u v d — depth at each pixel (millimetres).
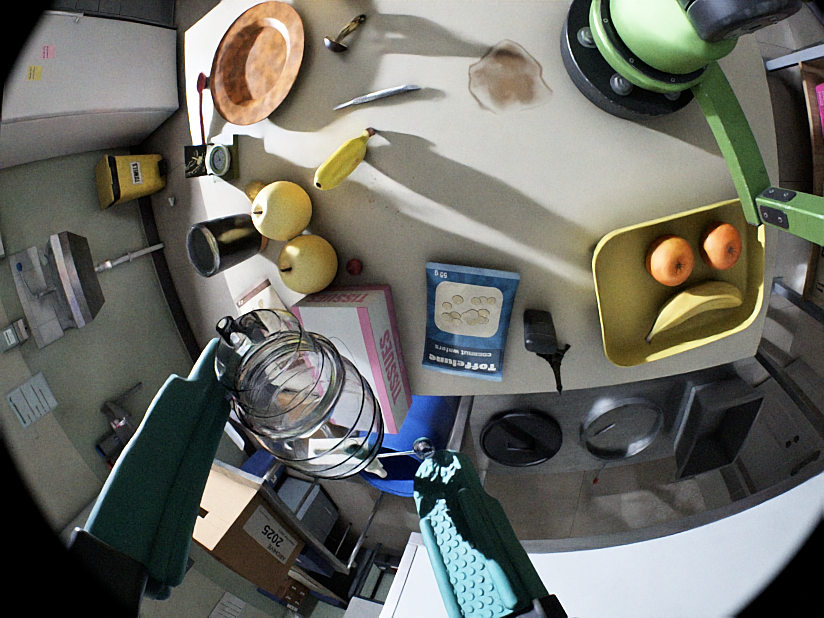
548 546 440
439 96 350
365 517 2094
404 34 332
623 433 967
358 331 387
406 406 478
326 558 873
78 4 459
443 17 314
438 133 365
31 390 602
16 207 614
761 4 60
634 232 340
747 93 236
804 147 639
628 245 347
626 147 315
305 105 391
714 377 810
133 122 1097
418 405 1126
